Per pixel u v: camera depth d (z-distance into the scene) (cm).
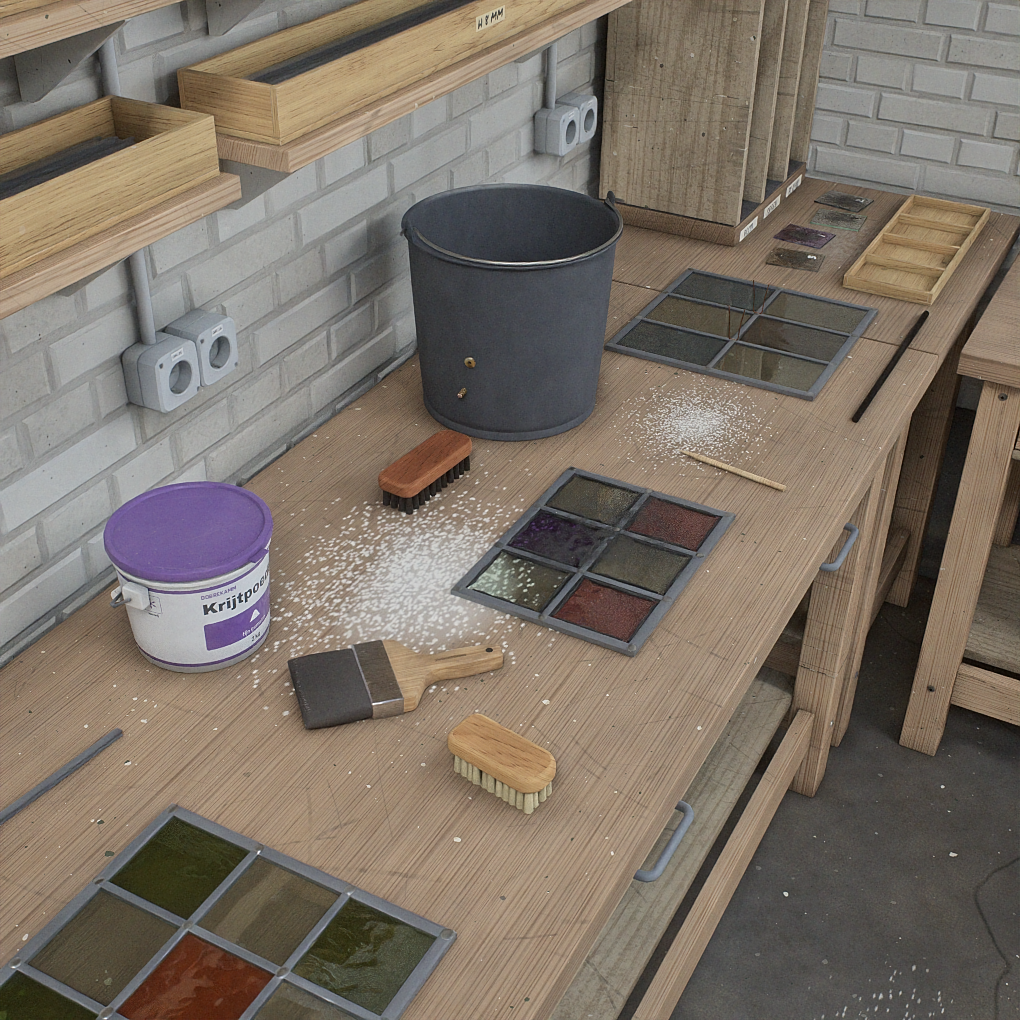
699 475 180.1
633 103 239.9
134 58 141.9
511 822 128.4
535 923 118.7
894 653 288.1
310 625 152.7
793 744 235.8
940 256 240.8
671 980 195.0
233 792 131.2
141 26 141.1
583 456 183.7
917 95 260.4
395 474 170.6
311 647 149.5
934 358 209.1
